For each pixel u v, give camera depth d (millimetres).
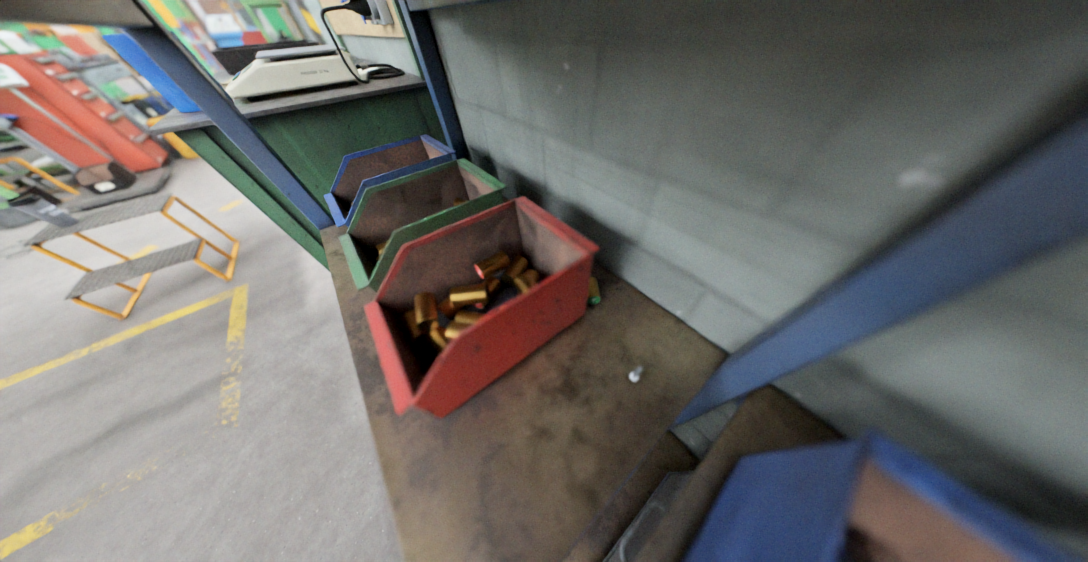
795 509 195
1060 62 138
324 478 833
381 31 881
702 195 327
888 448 187
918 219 194
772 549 186
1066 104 142
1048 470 217
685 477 558
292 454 884
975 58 155
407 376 327
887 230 219
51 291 1531
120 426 976
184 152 3009
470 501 312
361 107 745
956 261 169
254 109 631
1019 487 236
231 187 2429
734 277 351
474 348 305
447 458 343
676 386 393
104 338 1269
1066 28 133
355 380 1056
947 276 175
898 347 253
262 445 908
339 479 829
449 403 351
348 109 730
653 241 432
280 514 776
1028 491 233
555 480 322
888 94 184
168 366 1144
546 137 513
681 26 256
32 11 210
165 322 1320
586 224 559
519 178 693
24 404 1055
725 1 224
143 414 1003
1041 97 146
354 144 785
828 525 165
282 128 672
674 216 375
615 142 390
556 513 301
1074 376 184
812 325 259
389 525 748
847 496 170
